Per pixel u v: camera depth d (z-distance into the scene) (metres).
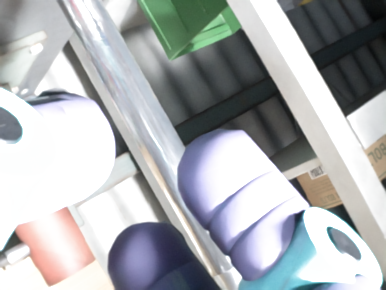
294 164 0.717
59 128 0.070
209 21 0.769
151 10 0.852
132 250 0.084
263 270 0.071
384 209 0.633
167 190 0.414
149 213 1.027
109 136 0.078
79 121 0.074
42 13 0.616
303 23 1.371
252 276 0.072
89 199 0.931
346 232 0.075
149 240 0.085
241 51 1.244
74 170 0.071
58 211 0.648
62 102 0.075
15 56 0.658
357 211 0.638
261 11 0.631
